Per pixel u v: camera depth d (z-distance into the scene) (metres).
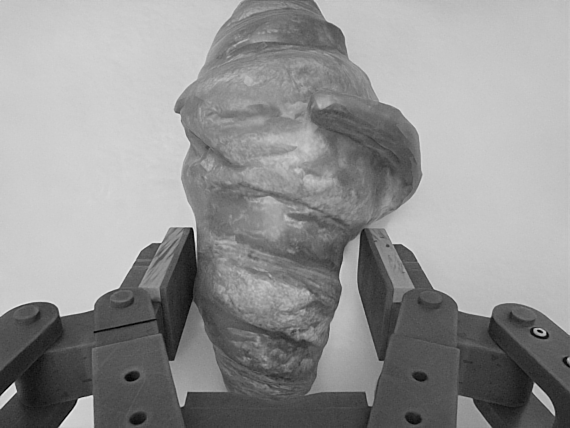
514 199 0.166
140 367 0.074
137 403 0.067
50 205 0.163
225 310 0.120
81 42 0.181
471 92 0.178
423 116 0.175
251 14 0.139
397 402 0.068
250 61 0.123
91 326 0.099
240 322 0.119
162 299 0.108
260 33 0.131
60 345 0.093
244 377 0.125
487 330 0.100
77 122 0.172
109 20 0.184
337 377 0.149
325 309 0.127
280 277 0.121
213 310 0.123
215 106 0.118
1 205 0.163
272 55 0.124
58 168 0.167
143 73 0.178
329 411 0.074
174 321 0.116
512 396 0.096
